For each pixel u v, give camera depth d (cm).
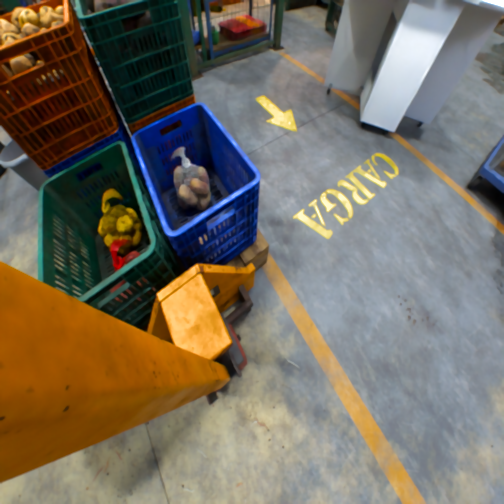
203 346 42.2
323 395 74.3
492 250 102.4
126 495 60.3
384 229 108.2
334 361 79.6
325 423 70.2
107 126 70.1
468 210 115.5
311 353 81.1
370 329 84.8
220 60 193.4
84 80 57.6
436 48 99.0
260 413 72.0
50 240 55.2
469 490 59.1
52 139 61.8
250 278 79.6
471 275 95.6
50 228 57.3
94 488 60.5
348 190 120.8
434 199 119.0
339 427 69.5
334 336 83.9
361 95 158.6
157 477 62.8
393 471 62.9
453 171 131.6
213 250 69.0
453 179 127.8
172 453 66.1
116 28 55.6
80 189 70.8
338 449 66.5
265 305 90.0
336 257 100.5
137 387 7.5
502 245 103.9
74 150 68.4
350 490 61.2
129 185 83.7
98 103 64.8
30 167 103.4
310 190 120.4
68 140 65.2
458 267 97.7
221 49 193.7
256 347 82.3
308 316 87.8
